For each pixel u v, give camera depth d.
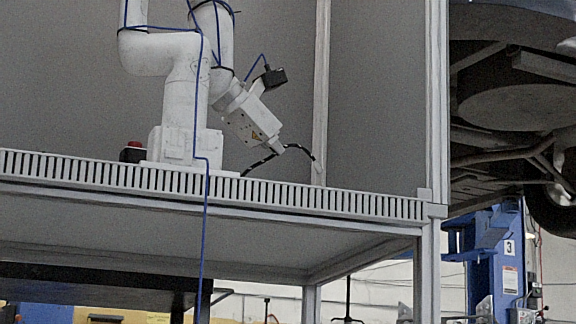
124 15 1.808
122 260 2.223
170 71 1.801
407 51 2.058
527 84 4.276
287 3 2.577
